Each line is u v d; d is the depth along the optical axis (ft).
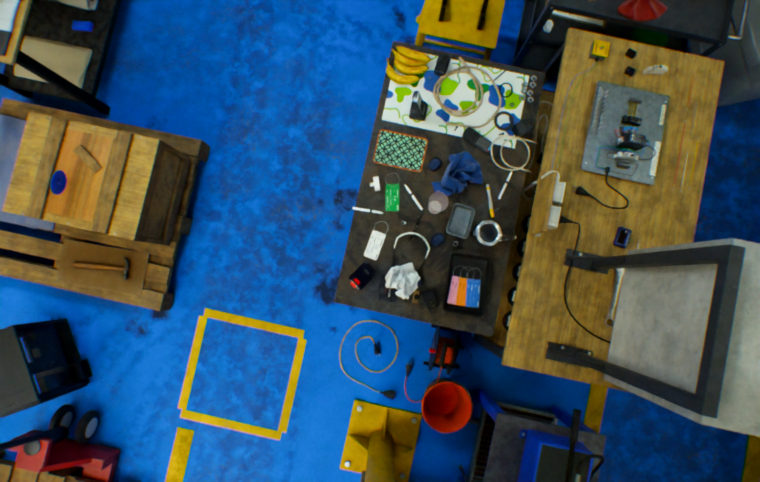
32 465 8.348
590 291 7.131
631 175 7.133
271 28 10.282
